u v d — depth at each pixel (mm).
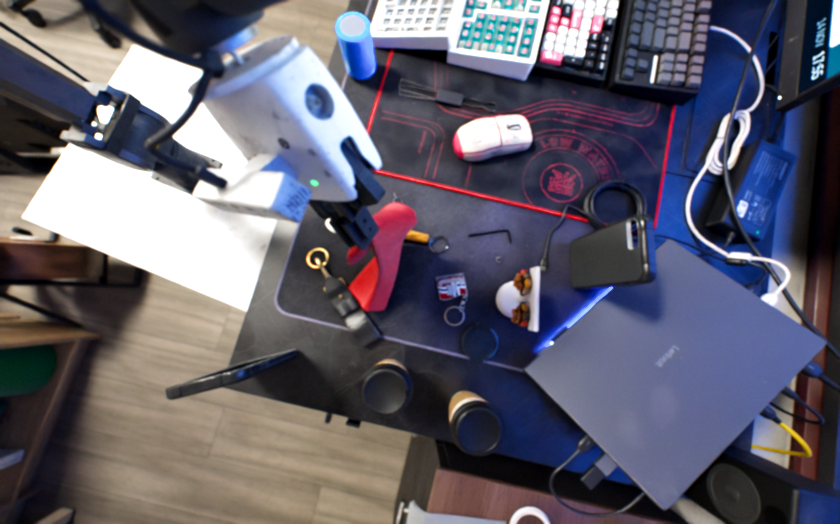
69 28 1357
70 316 1199
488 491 507
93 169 566
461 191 524
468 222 522
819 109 704
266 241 556
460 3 515
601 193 530
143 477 1132
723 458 419
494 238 519
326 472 1150
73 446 1140
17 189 1259
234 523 1120
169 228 555
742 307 443
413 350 495
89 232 550
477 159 523
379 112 539
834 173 639
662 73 522
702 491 434
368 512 1136
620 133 545
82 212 555
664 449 400
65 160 566
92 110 422
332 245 511
